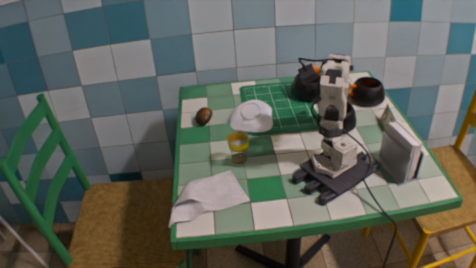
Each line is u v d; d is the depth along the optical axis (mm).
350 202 865
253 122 1131
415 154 852
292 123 1143
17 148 1000
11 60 1363
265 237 823
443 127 1691
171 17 1333
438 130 1699
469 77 1541
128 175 1720
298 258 1406
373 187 896
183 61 1433
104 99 1497
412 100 1593
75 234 1217
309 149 1040
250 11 1340
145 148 1642
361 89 1172
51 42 1342
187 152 1071
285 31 1390
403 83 1542
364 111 1171
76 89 1462
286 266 1441
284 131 1113
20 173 1679
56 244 1063
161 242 1182
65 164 1267
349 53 1453
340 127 914
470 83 1559
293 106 1220
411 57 1474
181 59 1428
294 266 1423
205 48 1410
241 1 1317
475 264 1339
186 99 1312
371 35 1413
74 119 1537
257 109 1188
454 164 1349
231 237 816
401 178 896
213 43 1401
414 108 1618
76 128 1562
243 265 1610
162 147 1645
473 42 1441
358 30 1400
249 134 1115
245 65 1459
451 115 1654
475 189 1222
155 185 1404
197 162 1032
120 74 1442
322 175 912
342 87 793
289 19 1365
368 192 885
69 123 1546
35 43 1336
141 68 1436
